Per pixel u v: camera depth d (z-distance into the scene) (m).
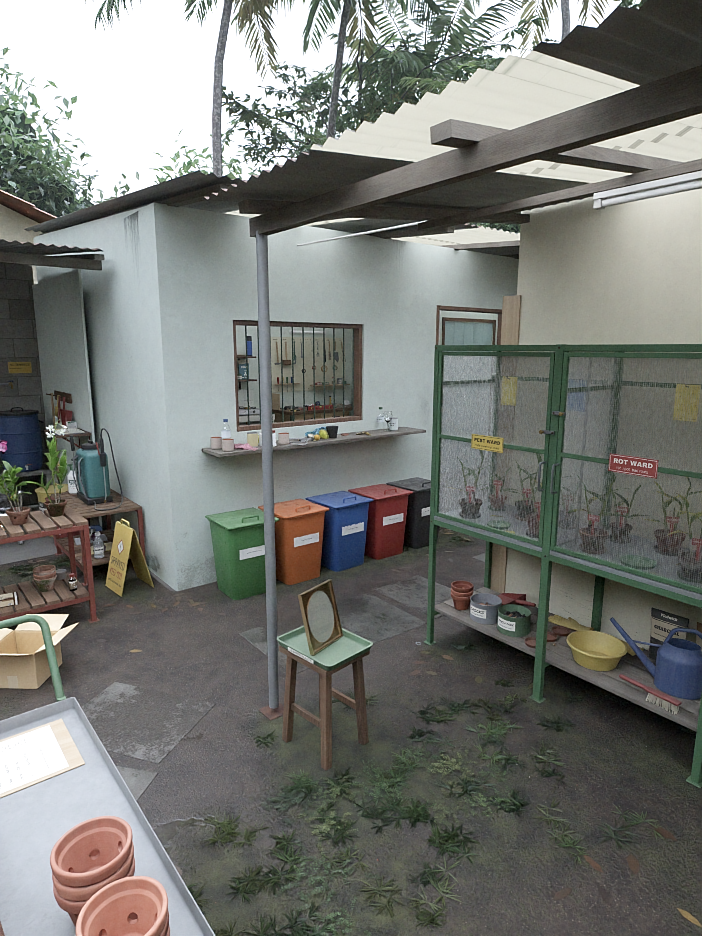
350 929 1.772
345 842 2.086
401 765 2.471
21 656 2.986
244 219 4.129
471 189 2.516
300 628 2.647
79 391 5.320
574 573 3.328
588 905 1.850
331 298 4.682
